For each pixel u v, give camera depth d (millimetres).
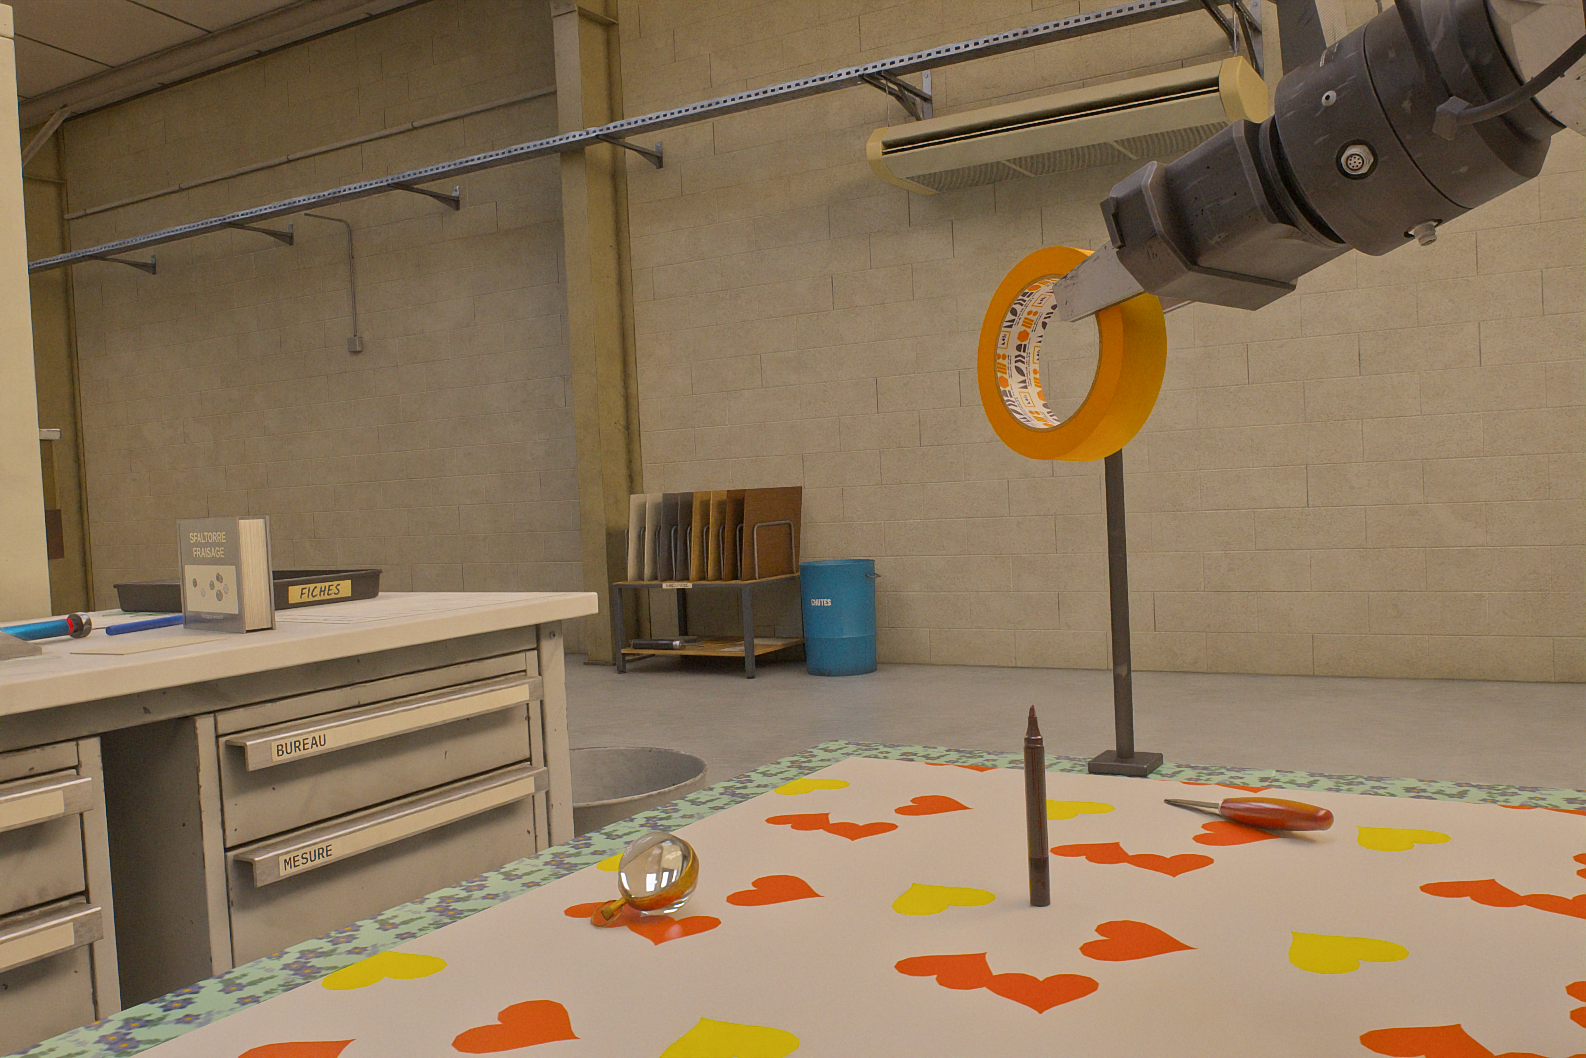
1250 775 1268
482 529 8887
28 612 1566
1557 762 4254
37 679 972
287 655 1163
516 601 1459
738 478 7806
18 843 989
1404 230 533
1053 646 6862
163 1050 738
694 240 7870
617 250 8146
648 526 7416
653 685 6974
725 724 5724
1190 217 568
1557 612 5672
